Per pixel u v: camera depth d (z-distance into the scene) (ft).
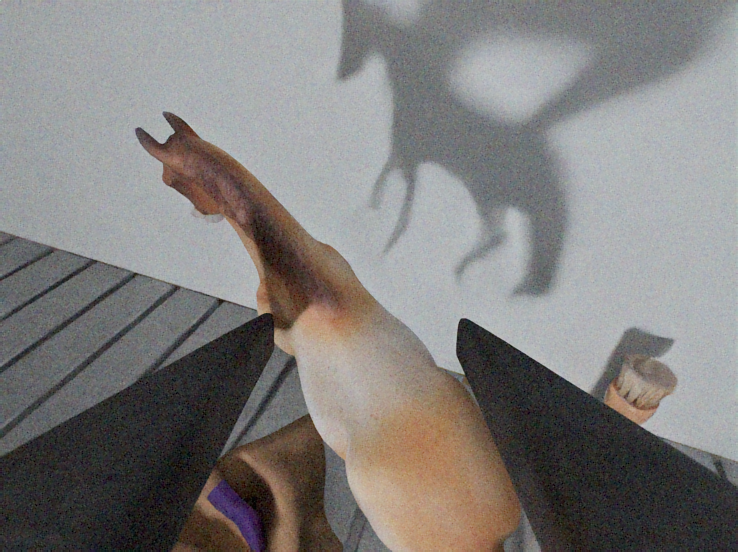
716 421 1.366
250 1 1.126
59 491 0.223
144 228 1.683
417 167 1.223
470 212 1.246
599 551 0.214
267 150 1.340
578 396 0.341
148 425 0.284
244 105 1.284
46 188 1.729
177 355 1.511
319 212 1.402
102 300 1.727
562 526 0.244
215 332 1.617
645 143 1.027
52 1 1.296
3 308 1.600
